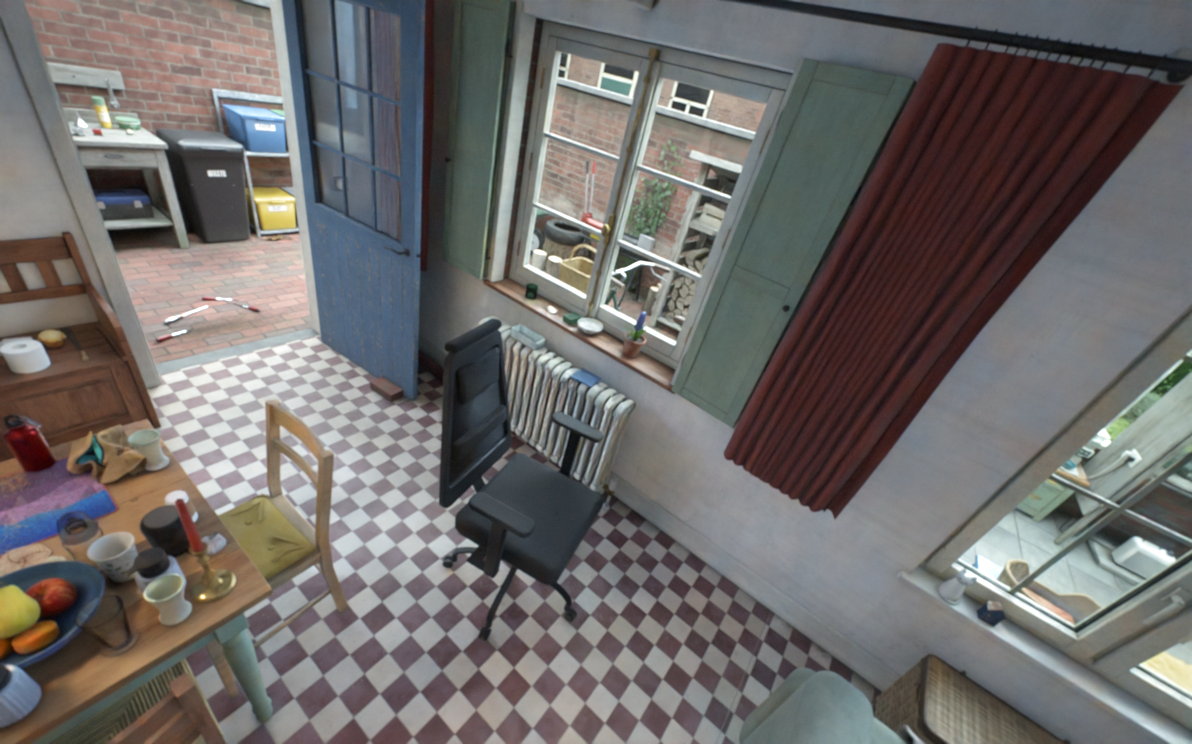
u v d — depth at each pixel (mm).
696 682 1962
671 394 2278
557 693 1807
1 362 1953
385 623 1875
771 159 1609
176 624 1069
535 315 2658
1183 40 1078
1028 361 1434
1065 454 1505
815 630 2220
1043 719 1758
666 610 2207
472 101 2313
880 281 1426
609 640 2025
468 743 1613
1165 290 1221
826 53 1476
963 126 1200
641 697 1864
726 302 1881
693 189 2021
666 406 2320
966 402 1566
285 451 1597
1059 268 1325
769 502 2152
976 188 1226
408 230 2423
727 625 2215
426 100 2329
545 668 1871
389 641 1824
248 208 4541
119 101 3659
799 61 1517
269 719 1545
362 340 3053
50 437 2083
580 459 2572
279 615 1811
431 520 2323
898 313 1423
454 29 2215
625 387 2438
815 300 1550
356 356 3168
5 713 847
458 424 1719
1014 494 1624
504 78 2212
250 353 3066
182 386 2686
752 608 2324
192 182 3837
